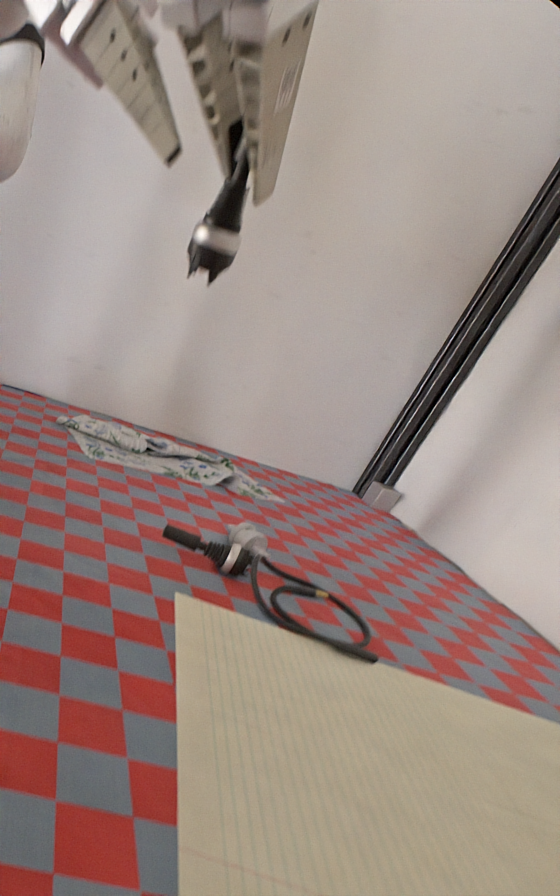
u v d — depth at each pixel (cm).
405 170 74.8
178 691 36.1
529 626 100.5
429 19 66.7
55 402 94.0
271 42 23.5
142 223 80.3
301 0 22.4
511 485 73.9
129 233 81.0
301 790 31.5
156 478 73.6
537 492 69.3
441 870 29.3
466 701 45.8
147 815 27.2
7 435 71.4
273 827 28.6
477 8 65.5
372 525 84.8
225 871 25.6
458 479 82.9
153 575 49.2
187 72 70.9
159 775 29.6
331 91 71.1
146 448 83.5
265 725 35.6
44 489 59.2
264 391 92.2
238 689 38.1
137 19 31.9
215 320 86.7
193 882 24.7
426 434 91.3
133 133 74.7
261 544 57.3
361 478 98.6
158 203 78.9
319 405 92.9
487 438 79.4
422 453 90.8
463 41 67.4
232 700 36.9
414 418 89.2
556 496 66.8
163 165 76.3
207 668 39.2
